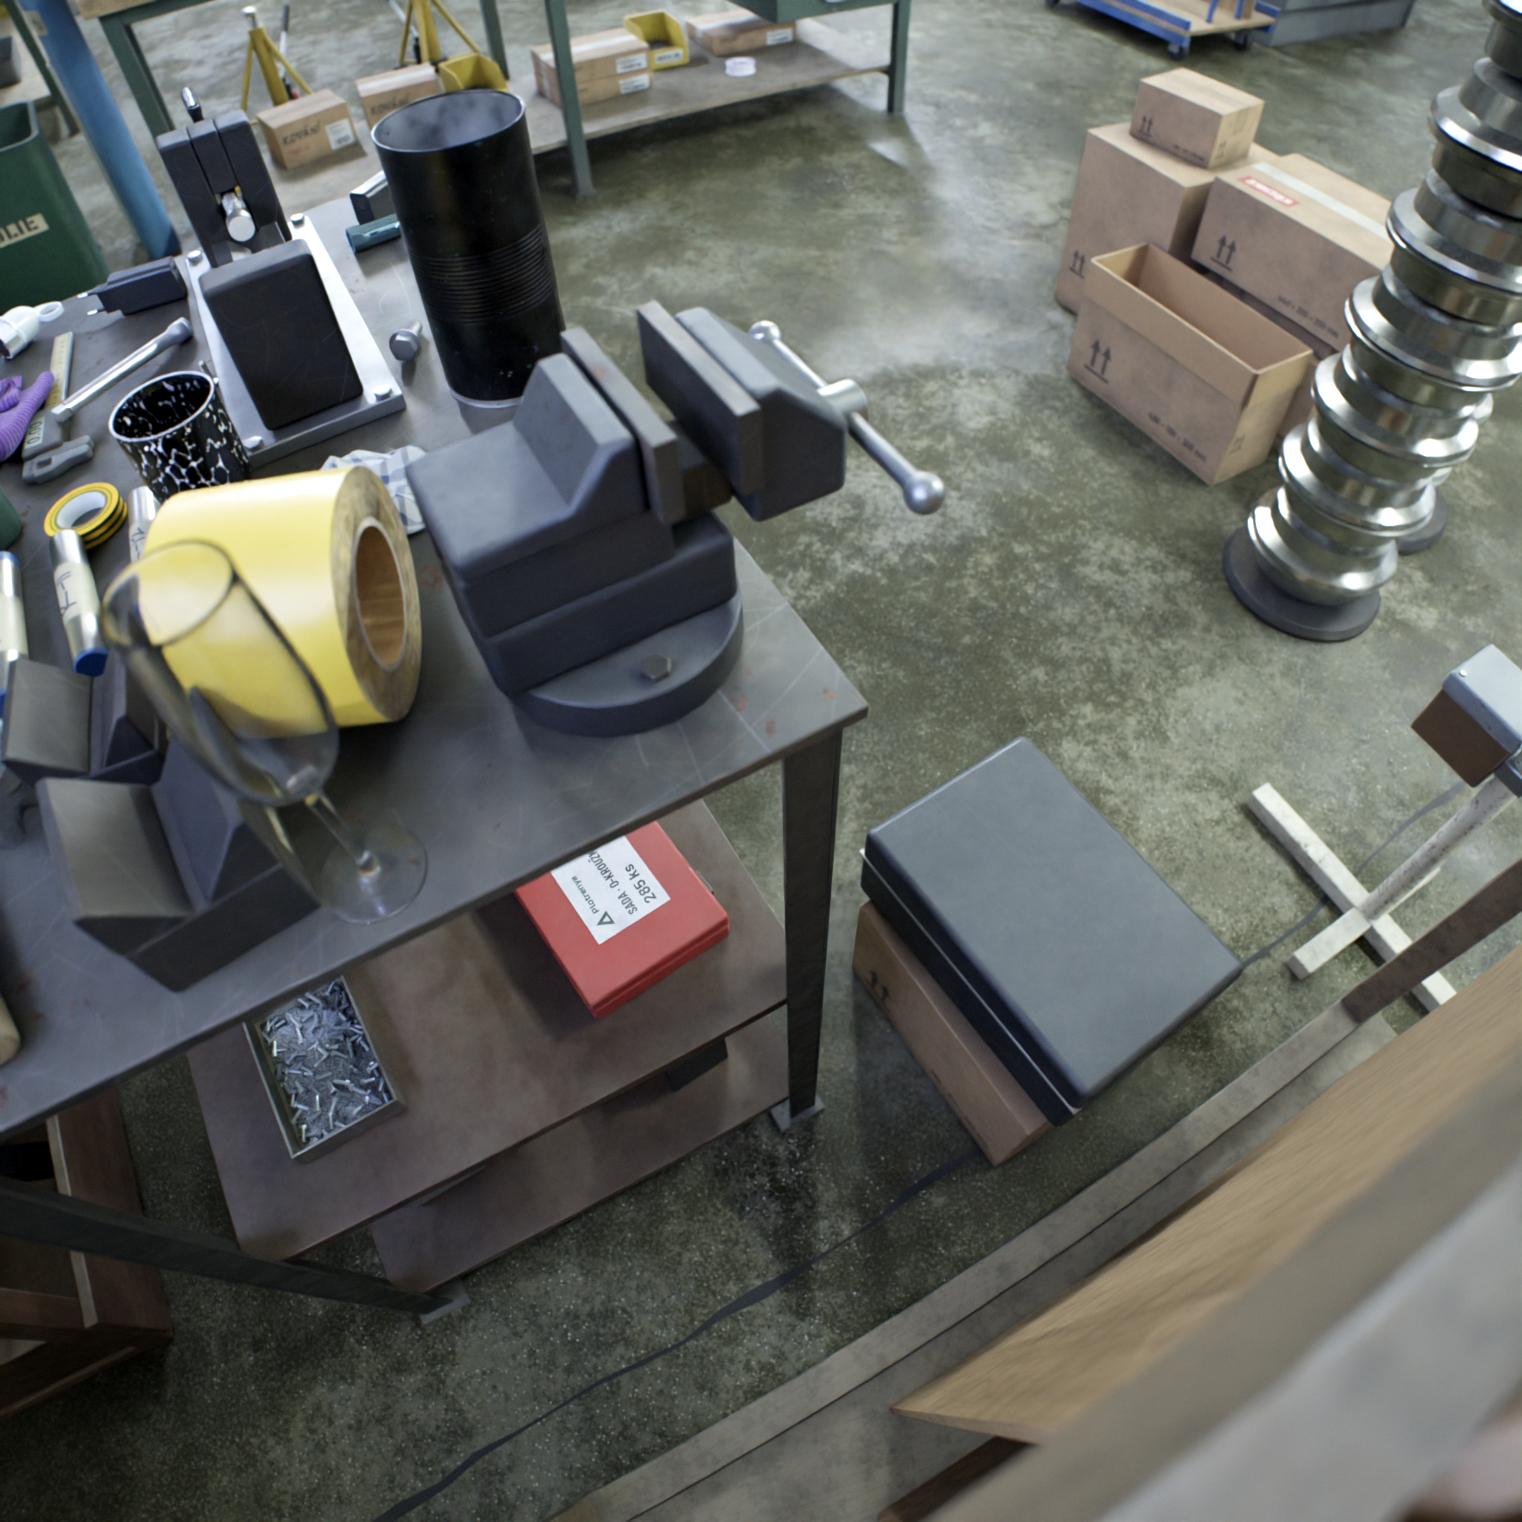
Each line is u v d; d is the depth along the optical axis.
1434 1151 0.172
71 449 0.694
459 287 0.620
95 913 0.388
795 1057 1.083
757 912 0.968
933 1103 1.343
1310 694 1.723
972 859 1.140
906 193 2.795
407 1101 0.866
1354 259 1.701
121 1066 0.435
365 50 3.787
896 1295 1.203
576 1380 1.149
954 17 3.780
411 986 0.929
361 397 0.699
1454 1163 0.154
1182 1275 0.498
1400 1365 0.113
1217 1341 0.155
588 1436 1.112
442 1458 1.094
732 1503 1.040
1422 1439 0.108
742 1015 0.910
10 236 2.121
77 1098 0.431
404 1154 0.839
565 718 0.526
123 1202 1.190
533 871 0.495
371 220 0.875
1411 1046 0.843
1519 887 0.988
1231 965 1.058
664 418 2.182
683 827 1.022
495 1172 1.185
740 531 1.970
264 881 0.442
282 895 0.457
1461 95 1.111
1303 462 1.623
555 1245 1.244
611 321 2.417
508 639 0.479
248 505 0.451
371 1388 1.138
